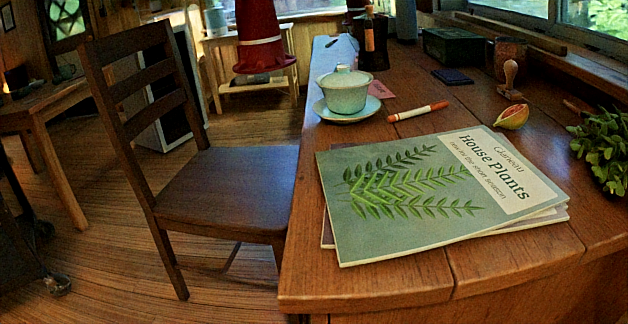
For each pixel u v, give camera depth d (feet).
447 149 1.203
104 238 4.708
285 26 8.387
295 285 0.808
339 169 1.236
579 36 1.636
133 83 2.895
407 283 0.725
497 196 0.862
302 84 9.998
